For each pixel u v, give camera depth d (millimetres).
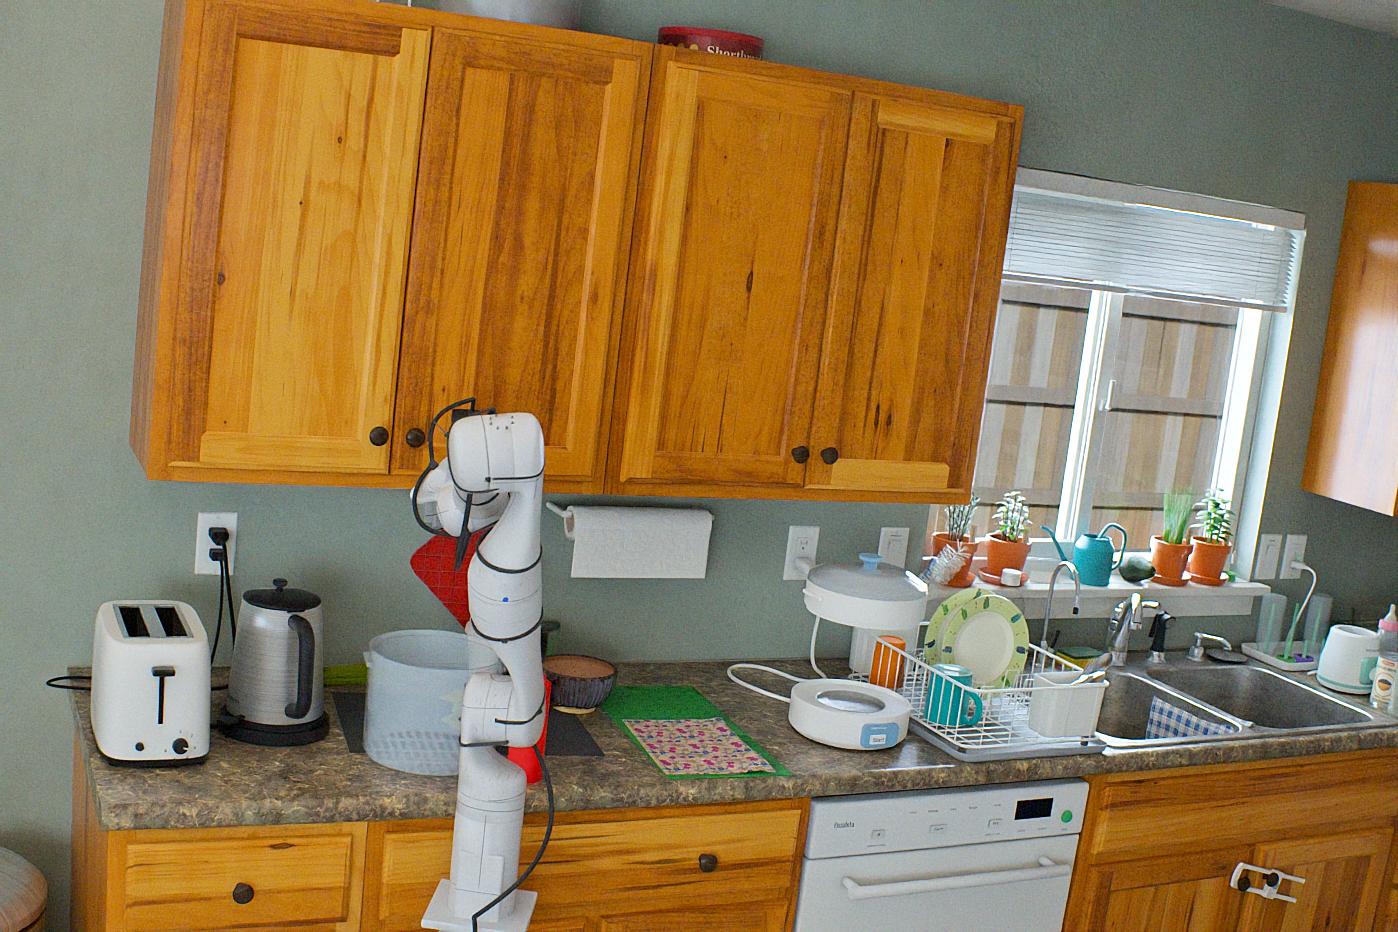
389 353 2569
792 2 3111
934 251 2979
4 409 2631
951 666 3015
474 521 2188
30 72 2548
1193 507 3766
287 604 2522
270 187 2446
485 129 2575
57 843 2799
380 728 2668
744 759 2721
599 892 2566
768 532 3309
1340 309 3847
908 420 3023
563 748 2687
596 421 2749
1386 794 3368
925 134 2924
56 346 2649
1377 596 4151
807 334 2888
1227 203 3678
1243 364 3927
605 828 2553
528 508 1929
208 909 2290
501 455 1875
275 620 2510
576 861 2537
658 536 3074
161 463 2465
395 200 2527
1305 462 3933
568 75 2609
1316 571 4029
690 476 2841
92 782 2319
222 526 2823
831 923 2800
